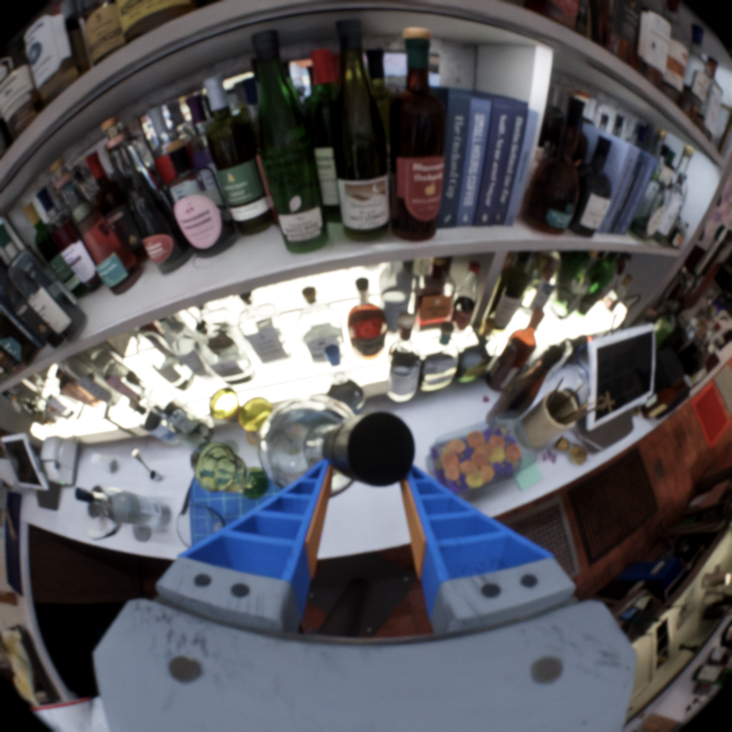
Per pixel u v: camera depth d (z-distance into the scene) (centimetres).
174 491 62.0
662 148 29.3
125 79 10.8
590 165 32.0
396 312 65.3
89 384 55.1
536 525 133.8
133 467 65.4
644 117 30.0
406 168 29.7
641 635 32.3
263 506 8.3
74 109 9.2
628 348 51.8
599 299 71.0
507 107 24.0
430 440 67.9
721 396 147.0
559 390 54.1
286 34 19.4
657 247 43.4
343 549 54.5
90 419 65.4
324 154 33.4
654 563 78.9
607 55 10.2
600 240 41.8
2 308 23.0
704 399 151.9
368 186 32.2
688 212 36.1
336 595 122.3
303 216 34.2
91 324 37.7
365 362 71.2
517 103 23.4
